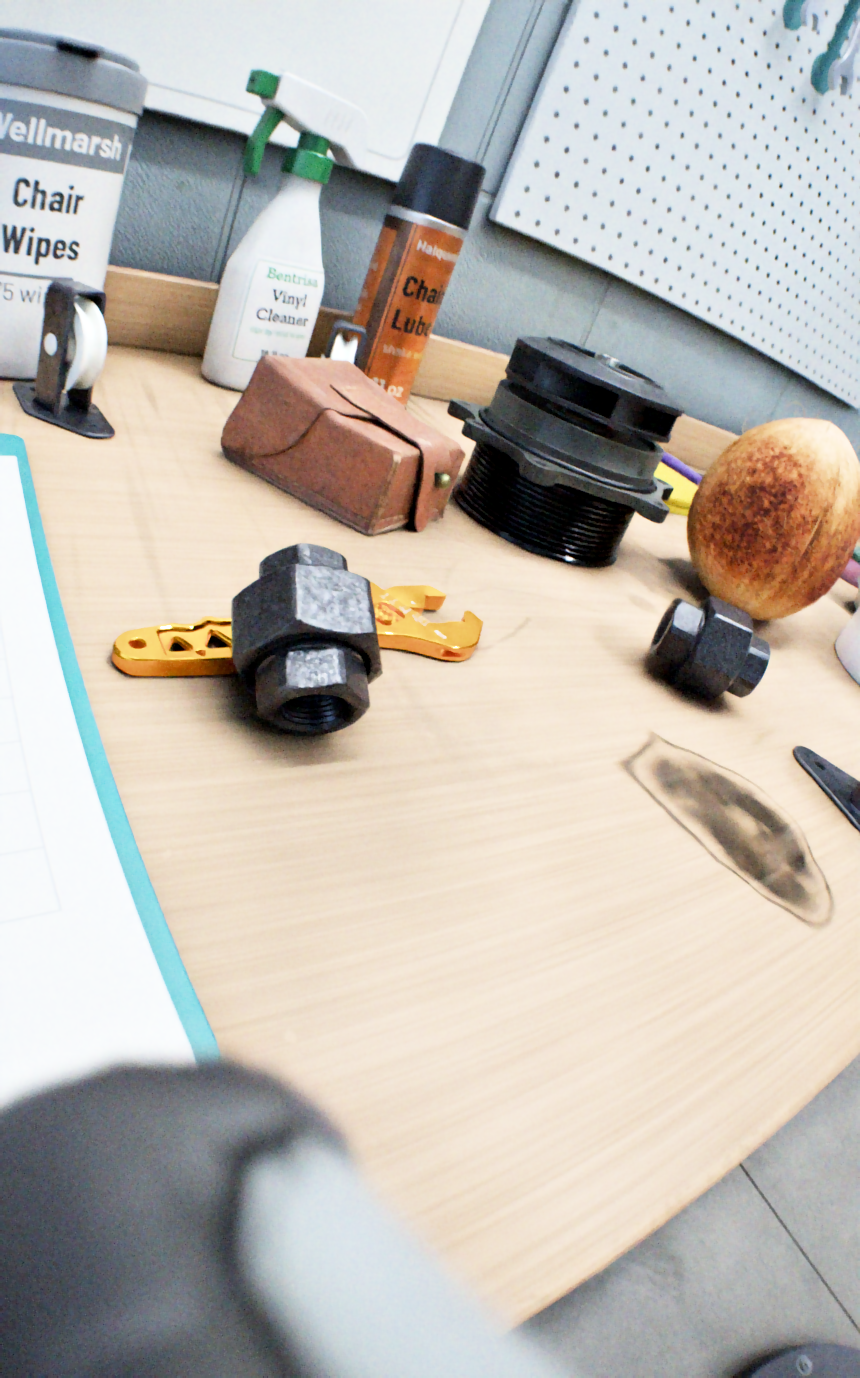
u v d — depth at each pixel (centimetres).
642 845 21.9
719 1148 13.7
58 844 14.0
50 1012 11.0
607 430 39.4
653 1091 14.5
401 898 17.0
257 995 13.6
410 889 17.4
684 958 18.4
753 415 92.1
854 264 79.3
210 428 39.0
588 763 24.6
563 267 64.3
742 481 38.9
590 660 31.1
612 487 36.9
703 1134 13.9
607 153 56.1
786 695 36.3
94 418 34.3
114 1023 11.4
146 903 13.9
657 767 25.8
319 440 32.7
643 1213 12.0
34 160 28.7
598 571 40.9
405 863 18.0
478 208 56.5
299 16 38.6
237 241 49.5
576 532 39.3
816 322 83.5
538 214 57.8
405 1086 13.0
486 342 66.5
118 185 34.0
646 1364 64.1
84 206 32.2
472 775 21.9
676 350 78.1
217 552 27.6
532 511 38.6
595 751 25.3
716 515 40.4
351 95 44.2
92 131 29.6
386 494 32.1
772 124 60.2
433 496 35.6
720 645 29.7
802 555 37.8
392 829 18.9
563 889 19.1
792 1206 87.1
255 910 15.3
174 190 44.6
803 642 45.1
